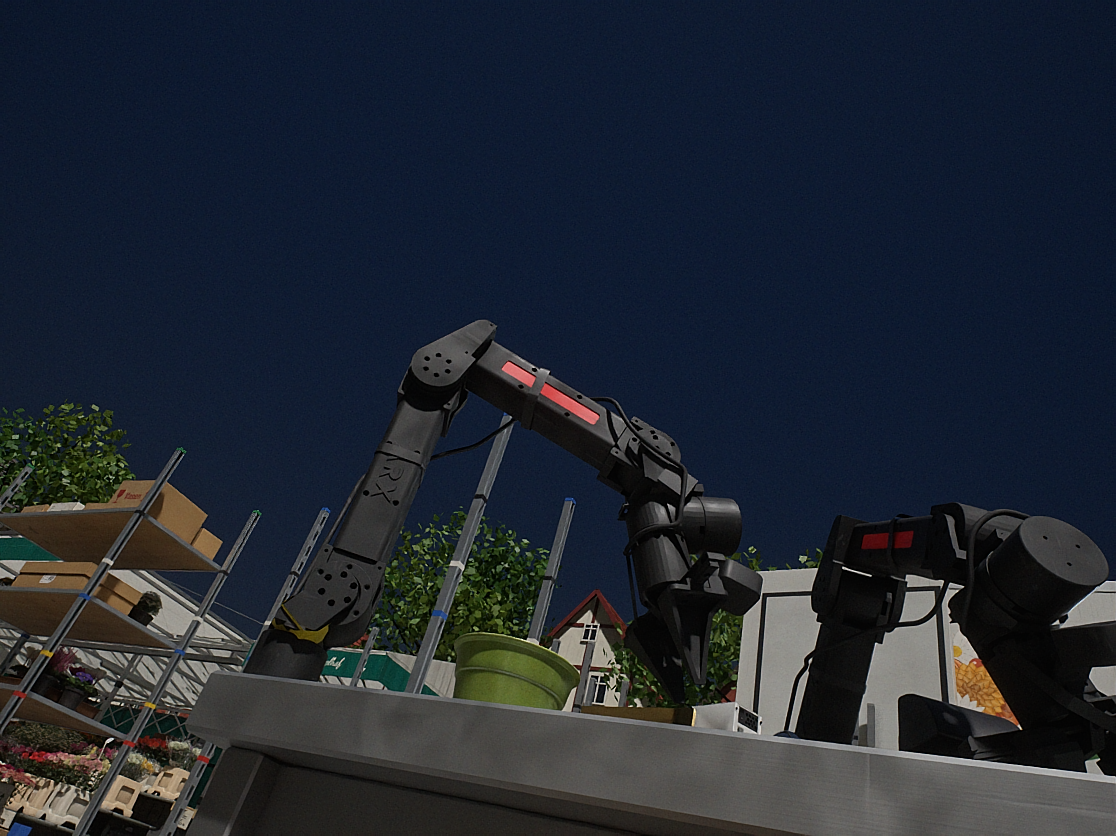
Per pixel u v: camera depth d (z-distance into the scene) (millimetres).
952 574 624
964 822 275
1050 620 550
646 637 725
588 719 365
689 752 334
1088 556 538
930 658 3733
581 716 368
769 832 301
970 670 3815
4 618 3845
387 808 428
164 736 10551
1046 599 535
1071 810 264
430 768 385
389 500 720
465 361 813
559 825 380
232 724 465
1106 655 474
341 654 6983
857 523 876
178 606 7407
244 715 466
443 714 403
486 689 617
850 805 294
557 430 832
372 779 445
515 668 621
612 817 350
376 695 431
